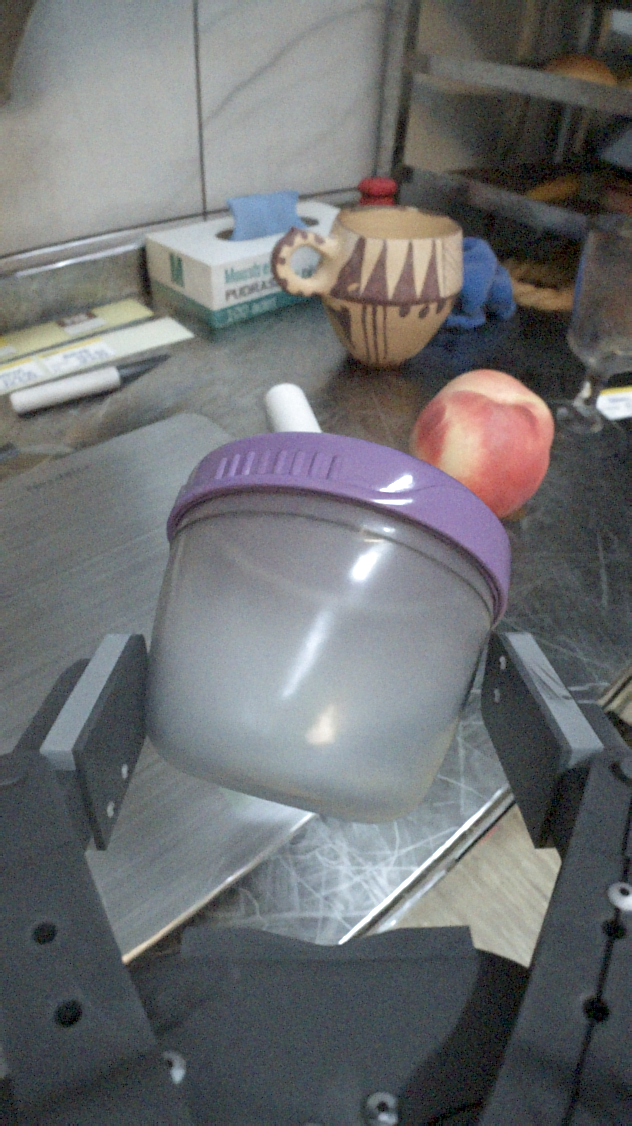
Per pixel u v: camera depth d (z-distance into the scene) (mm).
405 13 584
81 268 557
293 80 604
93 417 426
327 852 229
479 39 712
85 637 269
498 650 114
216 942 60
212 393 469
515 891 997
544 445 318
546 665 105
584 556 352
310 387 481
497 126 833
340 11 581
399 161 710
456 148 812
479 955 57
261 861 207
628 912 54
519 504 333
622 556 354
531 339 565
